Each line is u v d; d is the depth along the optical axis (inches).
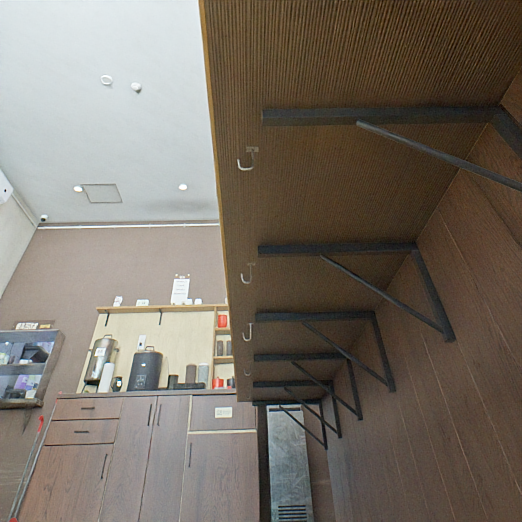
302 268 45.28
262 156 31.13
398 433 46.68
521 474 25.71
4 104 140.50
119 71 131.43
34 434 126.96
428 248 38.65
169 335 151.38
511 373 26.63
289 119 26.88
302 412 122.57
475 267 30.74
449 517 34.95
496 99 27.44
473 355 31.09
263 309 53.86
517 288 25.98
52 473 107.95
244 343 64.08
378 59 24.79
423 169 32.81
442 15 22.71
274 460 113.18
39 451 121.56
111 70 131.07
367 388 58.61
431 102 27.49
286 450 115.01
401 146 30.69
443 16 22.76
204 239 187.65
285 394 91.38
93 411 119.52
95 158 162.25
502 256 27.49
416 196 35.58
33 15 116.40
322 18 22.66
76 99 139.61
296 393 90.94
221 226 38.22
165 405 120.73
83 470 108.44
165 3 114.66
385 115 26.89
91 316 157.91
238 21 22.67
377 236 40.51
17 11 115.39
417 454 41.48
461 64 25.22
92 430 115.71
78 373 141.28
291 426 119.66
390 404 49.23
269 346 65.52
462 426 32.75
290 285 48.51
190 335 151.36
